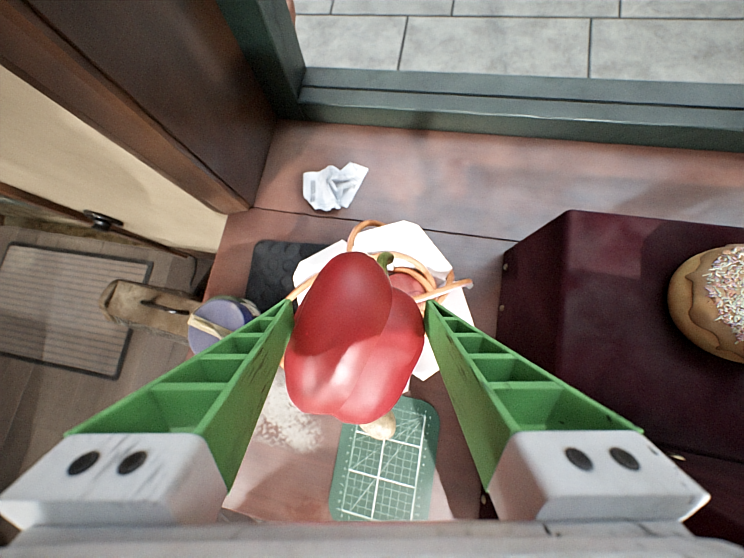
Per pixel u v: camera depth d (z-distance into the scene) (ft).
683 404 0.619
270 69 1.149
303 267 0.869
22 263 3.643
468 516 0.984
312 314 0.340
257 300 1.230
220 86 1.006
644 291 0.675
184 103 0.868
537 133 1.219
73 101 0.683
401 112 1.245
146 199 1.551
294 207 1.317
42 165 1.327
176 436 0.170
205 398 0.218
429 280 0.908
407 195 1.260
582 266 0.704
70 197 1.811
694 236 0.686
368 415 0.357
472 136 1.280
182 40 0.825
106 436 0.170
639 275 0.683
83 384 3.212
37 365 3.336
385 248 0.942
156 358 3.167
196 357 0.253
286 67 1.152
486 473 0.211
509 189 1.207
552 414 0.232
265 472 1.095
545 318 0.756
